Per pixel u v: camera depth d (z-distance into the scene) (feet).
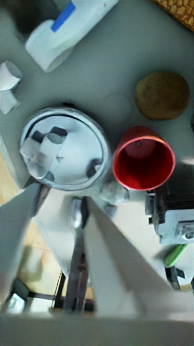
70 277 1.357
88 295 9.830
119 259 0.251
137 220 1.697
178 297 0.182
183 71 0.914
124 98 1.059
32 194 0.391
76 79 1.023
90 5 0.665
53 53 0.776
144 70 0.944
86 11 0.679
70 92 1.075
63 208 1.722
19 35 0.900
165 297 0.177
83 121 1.066
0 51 0.958
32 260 7.842
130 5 0.774
